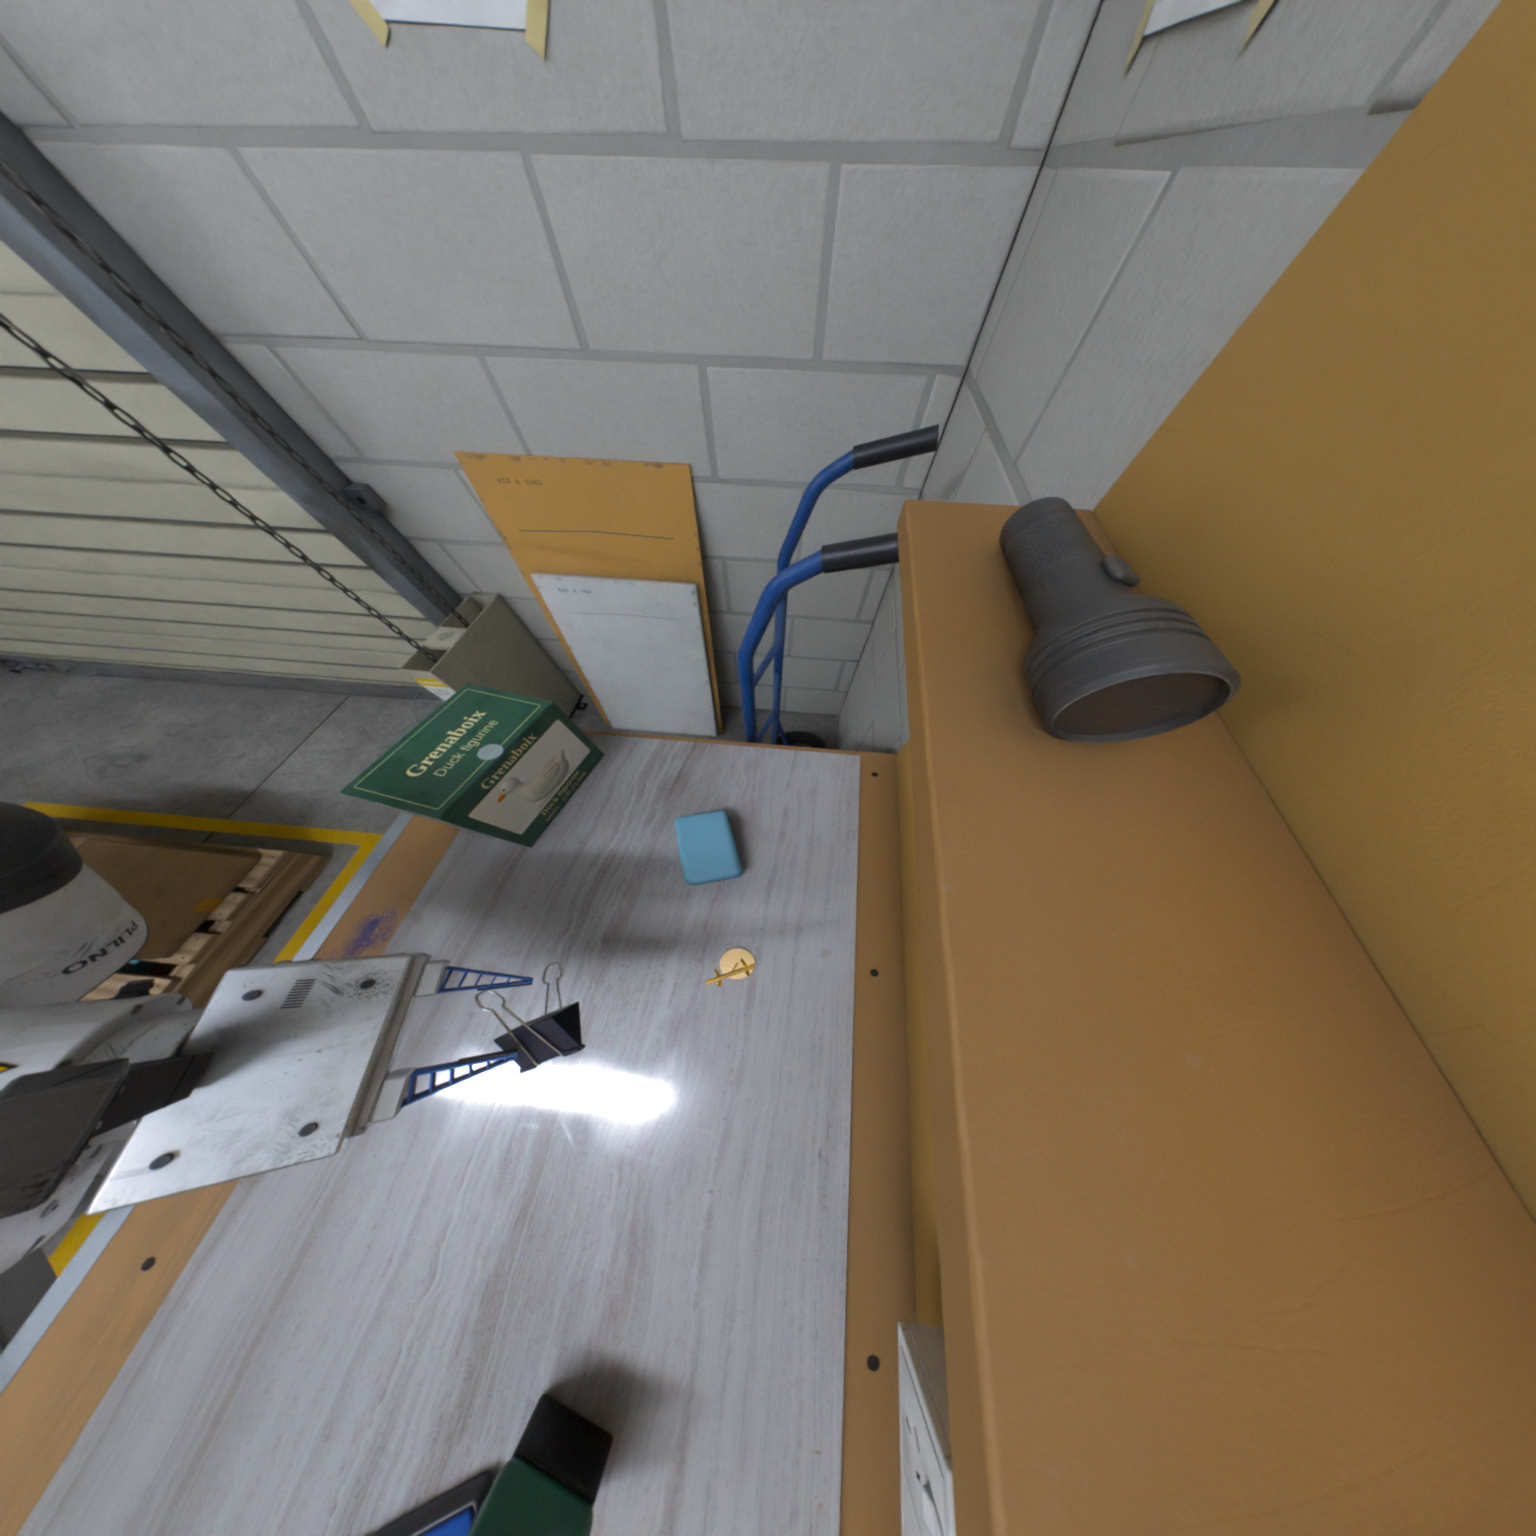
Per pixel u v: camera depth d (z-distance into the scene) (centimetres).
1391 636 10.5
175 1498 24.8
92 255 56.7
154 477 88.7
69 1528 24.2
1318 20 18.4
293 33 43.4
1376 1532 5.7
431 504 95.3
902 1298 29.7
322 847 137.2
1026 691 14.9
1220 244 21.8
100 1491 24.9
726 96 44.5
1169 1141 8.0
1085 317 33.3
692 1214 31.8
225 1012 19.5
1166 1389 6.4
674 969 41.4
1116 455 27.3
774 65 42.6
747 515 90.7
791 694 160.6
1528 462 8.8
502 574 114.2
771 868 47.5
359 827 141.5
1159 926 10.3
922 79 42.6
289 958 118.0
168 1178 16.8
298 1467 25.4
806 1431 26.4
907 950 41.6
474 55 43.6
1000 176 47.6
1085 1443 6.1
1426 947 9.2
